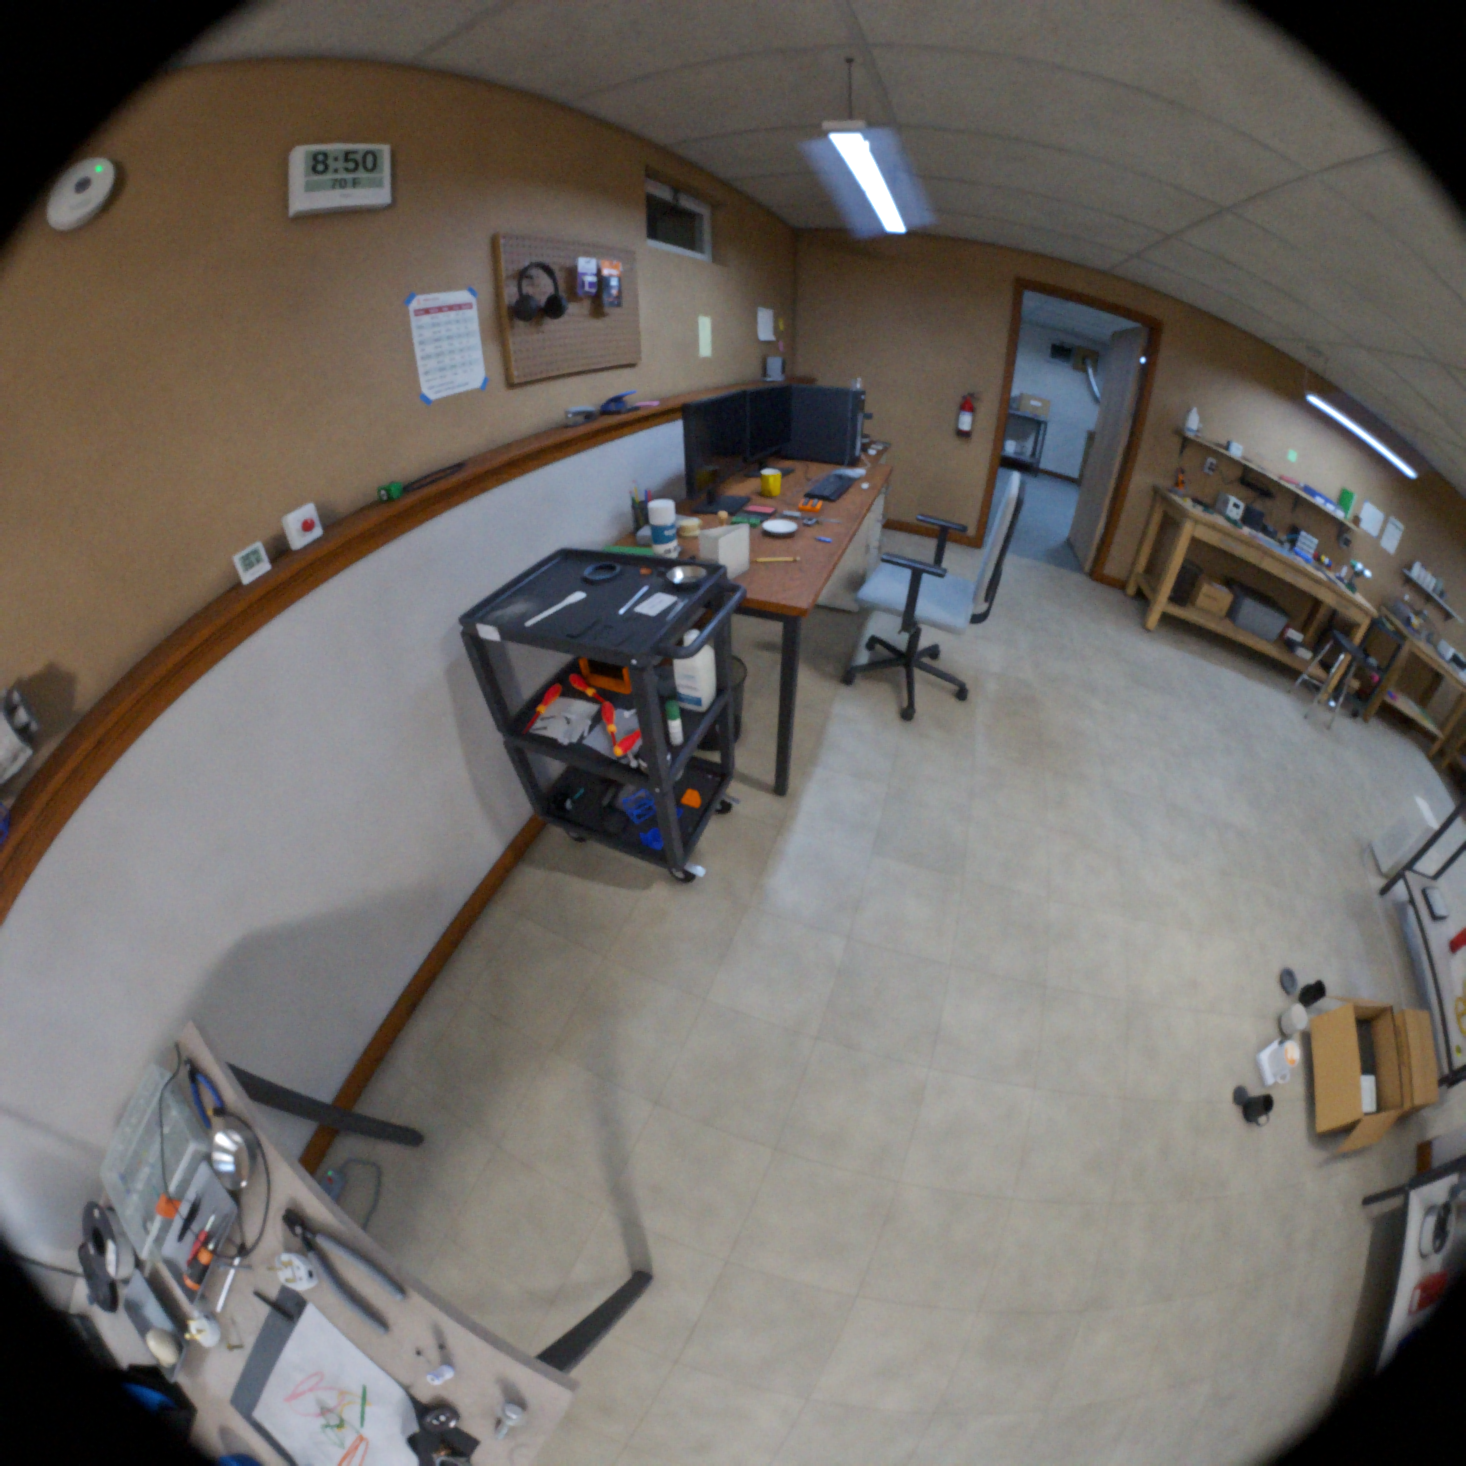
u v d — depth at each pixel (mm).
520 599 1079
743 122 850
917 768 1802
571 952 1294
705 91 635
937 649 2297
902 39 314
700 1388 458
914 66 420
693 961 1288
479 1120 921
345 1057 868
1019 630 2558
